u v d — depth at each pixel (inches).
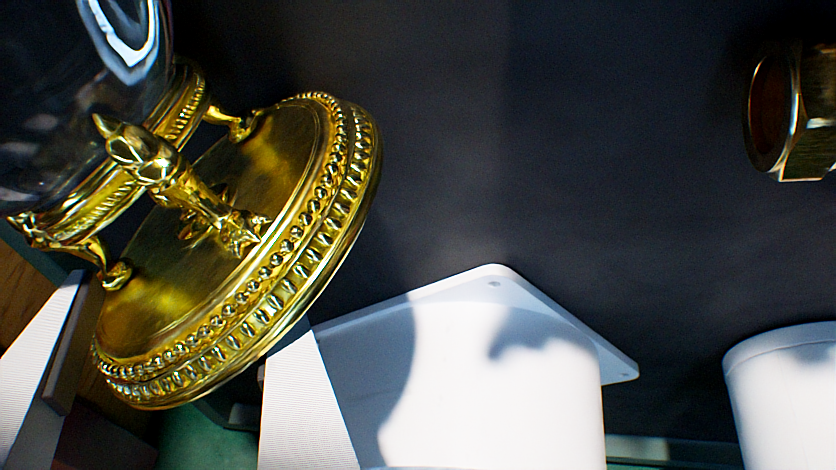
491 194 7.88
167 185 4.21
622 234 8.35
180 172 4.22
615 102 6.36
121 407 16.06
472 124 6.84
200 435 17.77
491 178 7.61
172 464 17.31
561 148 7.03
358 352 10.68
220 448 17.53
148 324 4.90
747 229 7.98
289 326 4.47
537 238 8.64
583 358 10.26
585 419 9.63
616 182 7.44
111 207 4.48
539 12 5.54
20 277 12.22
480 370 9.31
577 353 10.19
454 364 9.41
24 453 4.12
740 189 7.32
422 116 6.81
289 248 4.45
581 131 6.77
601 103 6.39
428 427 8.91
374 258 9.54
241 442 17.61
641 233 8.29
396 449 8.93
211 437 17.73
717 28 5.49
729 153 6.82
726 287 9.27
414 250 9.23
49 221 4.53
